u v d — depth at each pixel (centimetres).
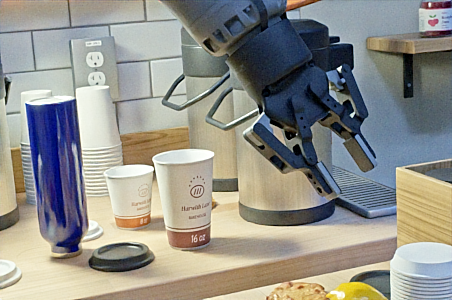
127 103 162.9
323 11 175.5
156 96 165.1
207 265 109.9
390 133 187.2
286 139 78.6
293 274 111.9
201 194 114.8
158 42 163.1
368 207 127.8
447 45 166.2
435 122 191.3
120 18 159.6
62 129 111.3
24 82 154.8
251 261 110.4
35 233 129.5
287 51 75.4
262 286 110.4
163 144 165.8
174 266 110.3
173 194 114.3
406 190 102.6
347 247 114.5
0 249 122.4
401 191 103.7
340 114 78.3
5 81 134.4
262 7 74.2
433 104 190.2
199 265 110.1
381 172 188.1
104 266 110.0
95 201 146.9
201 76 144.3
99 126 148.0
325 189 76.5
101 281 106.3
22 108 145.2
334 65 128.3
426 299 83.8
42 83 156.1
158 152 165.6
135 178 125.5
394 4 181.8
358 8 178.6
